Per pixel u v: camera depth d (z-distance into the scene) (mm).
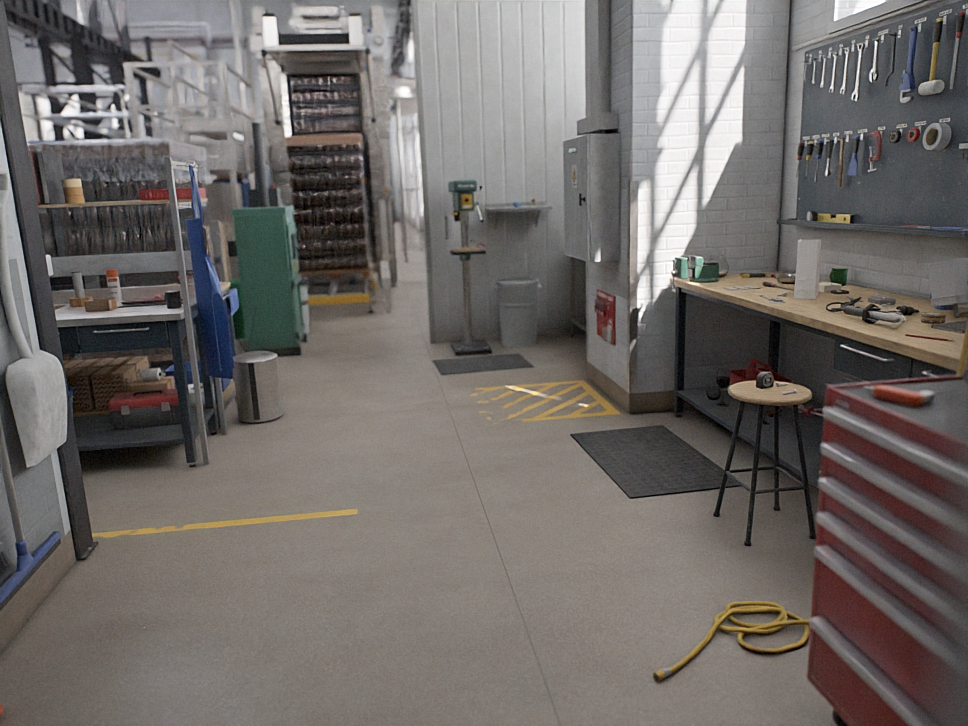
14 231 2852
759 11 4469
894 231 3525
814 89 4286
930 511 1503
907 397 1728
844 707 1904
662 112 4517
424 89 6954
